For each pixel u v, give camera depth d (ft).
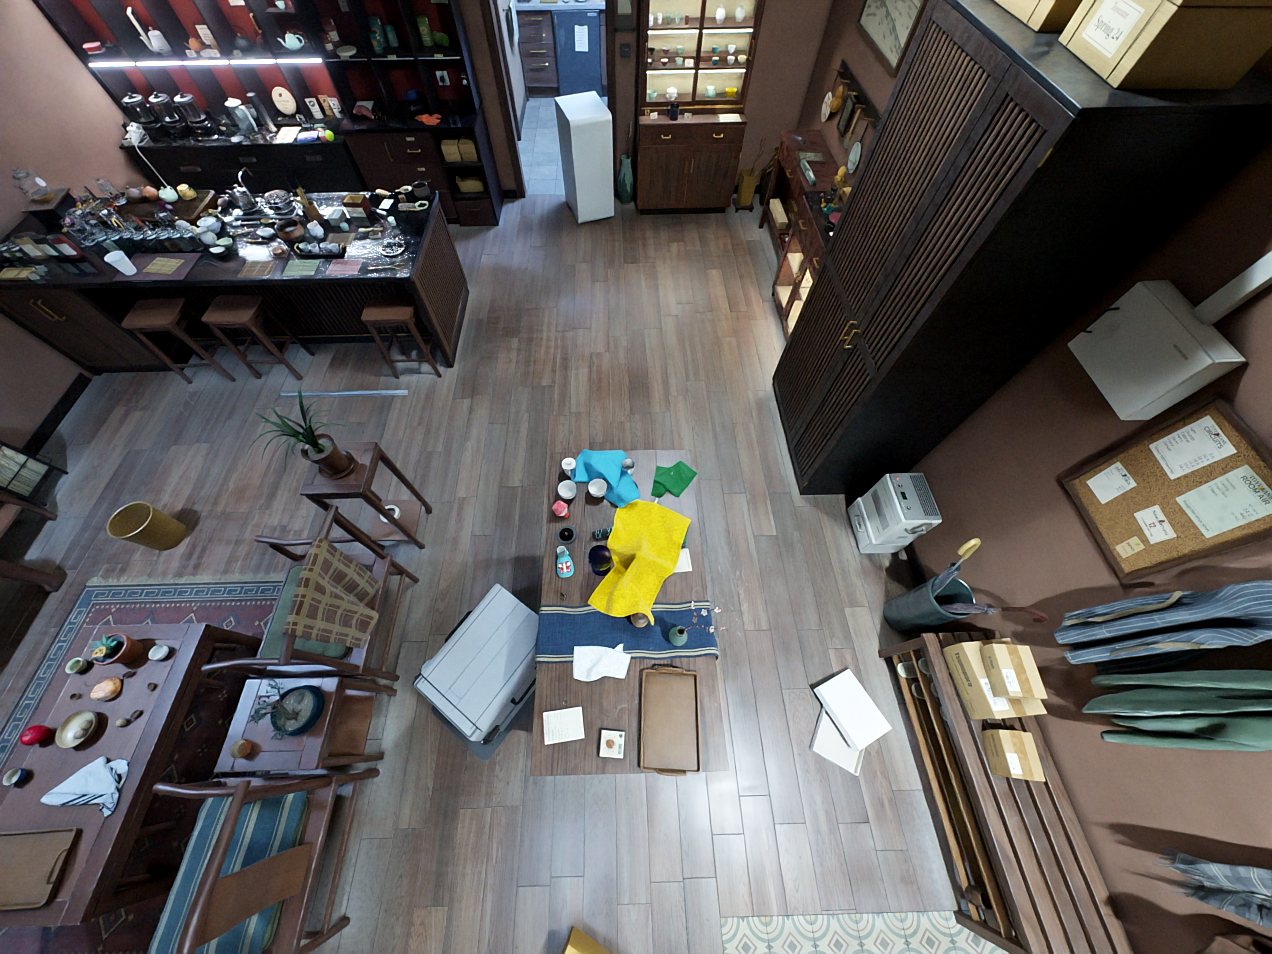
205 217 9.835
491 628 6.843
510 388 11.249
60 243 9.200
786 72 12.683
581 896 6.497
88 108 11.572
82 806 5.906
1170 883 4.782
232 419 10.830
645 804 7.029
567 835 6.847
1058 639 5.559
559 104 12.604
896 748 7.376
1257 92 3.772
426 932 6.320
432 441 10.472
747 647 8.169
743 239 14.230
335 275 9.156
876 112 9.627
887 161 6.263
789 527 9.333
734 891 6.513
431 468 10.105
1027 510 6.351
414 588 8.753
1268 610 3.900
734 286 13.110
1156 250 4.772
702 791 7.107
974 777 5.938
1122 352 4.837
